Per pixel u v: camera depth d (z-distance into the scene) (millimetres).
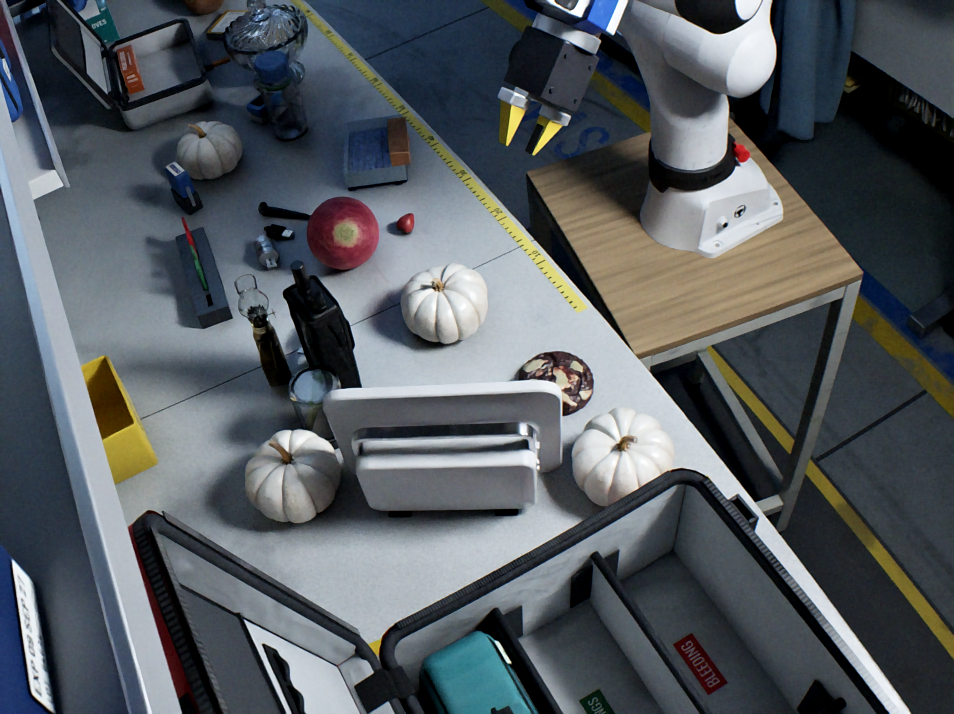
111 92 1701
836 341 1207
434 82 2971
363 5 3445
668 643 774
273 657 651
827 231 1184
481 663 726
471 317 1095
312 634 709
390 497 974
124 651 203
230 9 1909
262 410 1176
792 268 1171
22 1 2238
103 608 213
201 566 611
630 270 1287
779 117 1951
